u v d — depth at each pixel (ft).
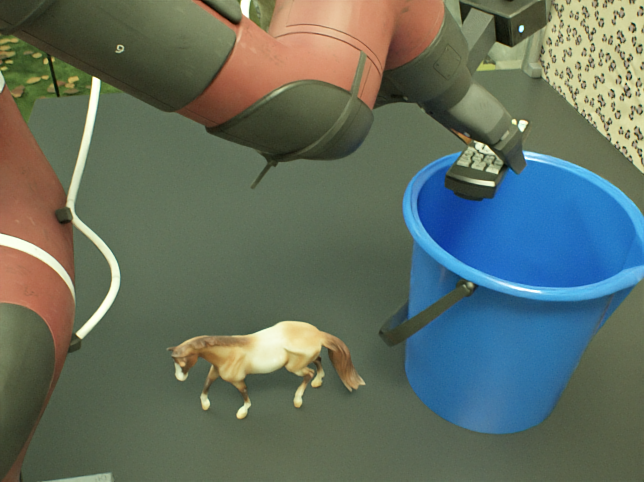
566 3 4.839
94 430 2.569
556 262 2.790
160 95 1.159
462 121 1.895
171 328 3.019
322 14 1.336
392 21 1.457
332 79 1.285
